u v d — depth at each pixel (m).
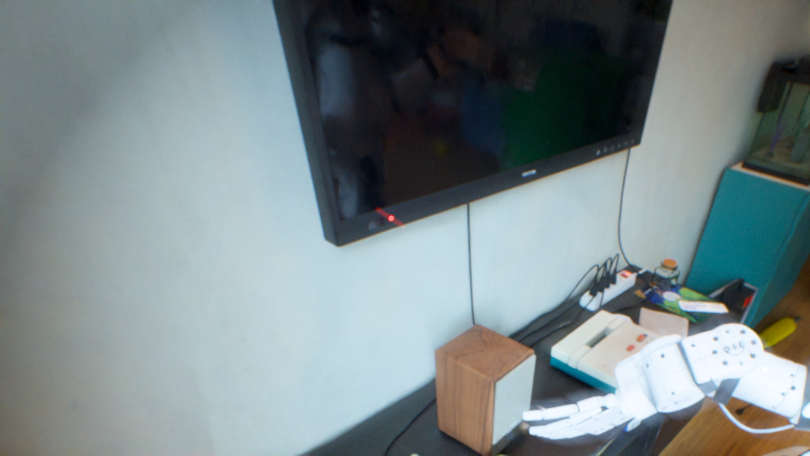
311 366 0.941
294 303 0.846
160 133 0.600
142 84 0.568
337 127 0.655
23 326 0.596
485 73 0.789
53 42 0.508
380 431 1.065
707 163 1.870
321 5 0.575
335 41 0.603
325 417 1.036
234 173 0.678
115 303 0.651
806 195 1.833
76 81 0.531
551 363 1.260
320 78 0.611
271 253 0.772
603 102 1.053
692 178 1.835
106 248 0.616
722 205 2.031
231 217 0.703
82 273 0.611
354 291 0.929
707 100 1.615
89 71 0.534
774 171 1.909
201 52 0.593
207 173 0.655
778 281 2.214
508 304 1.338
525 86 0.866
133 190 0.607
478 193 0.910
